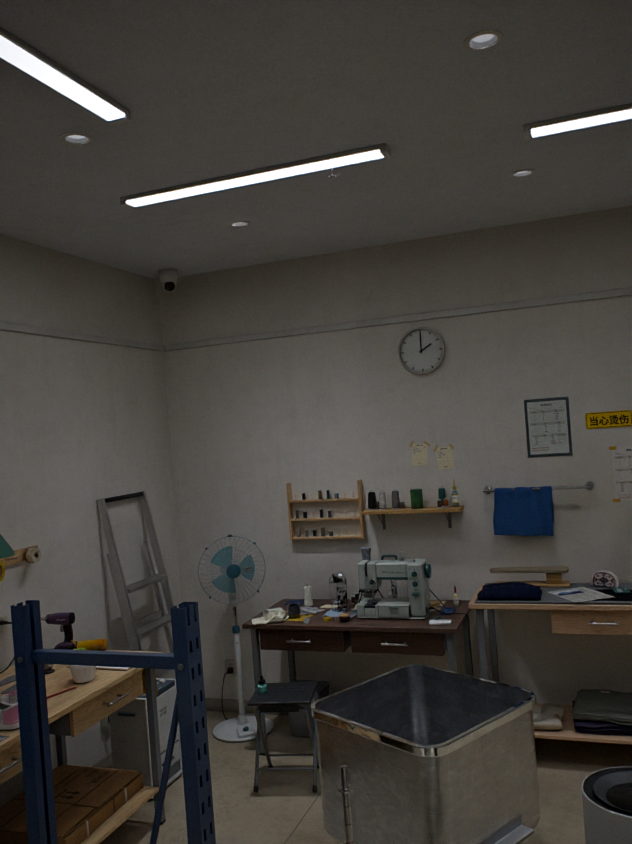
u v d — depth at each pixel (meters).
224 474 4.923
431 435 4.453
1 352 3.663
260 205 3.564
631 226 4.056
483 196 3.687
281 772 4.012
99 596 4.240
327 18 1.977
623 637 4.121
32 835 1.517
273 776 3.972
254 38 2.051
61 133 2.578
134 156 2.835
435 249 4.418
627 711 3.771
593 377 4.140
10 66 2.103
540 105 2.642
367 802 2.787
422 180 3.372
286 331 4.726
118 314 4.604
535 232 4.225
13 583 3.630
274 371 4.784
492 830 2.728
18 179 2.985
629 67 2.396
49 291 4.023
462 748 2.639
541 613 4.265
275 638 4.193
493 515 4.257
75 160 2.831
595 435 4.144
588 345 4.145
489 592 3.883
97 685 3.176
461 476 4.399
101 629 4.237
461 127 2.789
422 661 4.506
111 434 4.452
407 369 4.456
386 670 4.583
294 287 4.724
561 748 4.049
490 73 2.366
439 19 2.024
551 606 3.746
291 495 4.756
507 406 4.301
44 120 2.466
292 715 4.452
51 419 3.967
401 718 3.372
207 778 1.432
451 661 3.862
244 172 3.086
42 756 1.563
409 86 2.415
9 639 3.581
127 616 4.219
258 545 4.852
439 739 3.359
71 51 2.047
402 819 2.657
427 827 2.575
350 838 2.108
